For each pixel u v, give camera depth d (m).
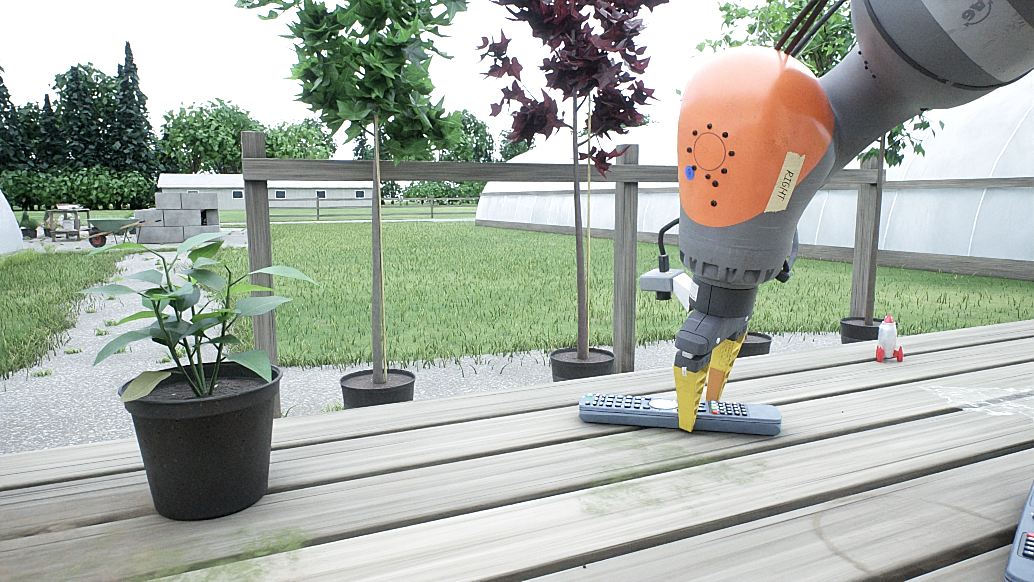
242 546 0.463
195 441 0.482
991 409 0.750
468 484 0.562
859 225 4.298
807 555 0.447
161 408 0.470
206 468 0.490
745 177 0.551
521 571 0.435
